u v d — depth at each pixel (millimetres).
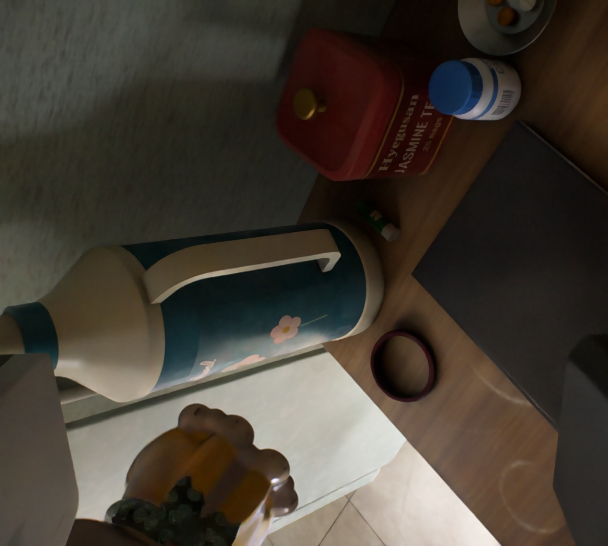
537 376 574
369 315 690
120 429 867
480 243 595
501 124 577
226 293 559
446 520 1683
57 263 595
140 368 515
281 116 593
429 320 657
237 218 705
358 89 529
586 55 520
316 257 579
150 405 876
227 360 579
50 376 73
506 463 619
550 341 562
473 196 593
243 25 552
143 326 506
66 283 522
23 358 71
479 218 592
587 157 530
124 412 852
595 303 531
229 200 679
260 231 639
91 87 504
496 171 574
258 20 558
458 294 618
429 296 653
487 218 587
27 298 600
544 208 549
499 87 533
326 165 564
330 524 1984
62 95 494
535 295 565
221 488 297
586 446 67
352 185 702
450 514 1672
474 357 627
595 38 514
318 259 632
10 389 64
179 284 495
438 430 668
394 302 684
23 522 65
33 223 552
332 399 1230
